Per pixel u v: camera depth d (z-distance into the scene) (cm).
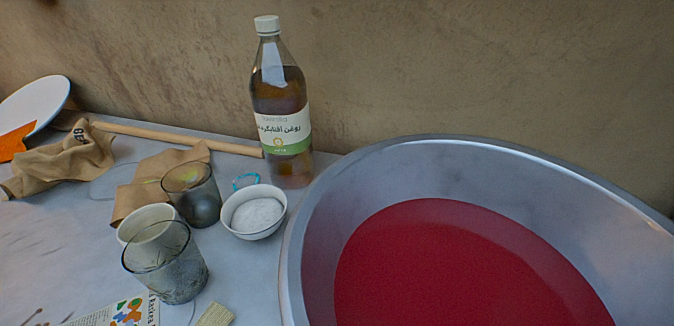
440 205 47.3
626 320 31.0
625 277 32.3
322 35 50.7
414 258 39.5
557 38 40.1
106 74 76.2
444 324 32.6
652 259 30.3
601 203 35.3
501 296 34.9
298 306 24.7
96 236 48.9
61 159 56.8
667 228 29.8
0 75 93.7
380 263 39.1
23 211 54.4
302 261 29.3
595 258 35.5
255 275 42.0
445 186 47.5
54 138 76.0
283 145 49.2
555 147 49.4
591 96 43.0
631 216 32.6
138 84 74.5
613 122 44.2
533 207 41.8
